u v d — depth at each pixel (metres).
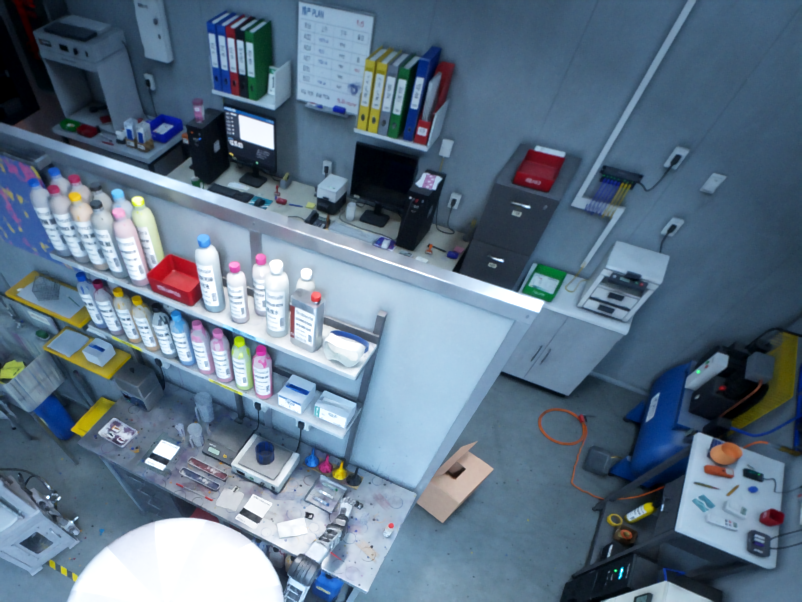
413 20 2.406
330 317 1.392
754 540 1.968
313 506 2.023
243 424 2.229
